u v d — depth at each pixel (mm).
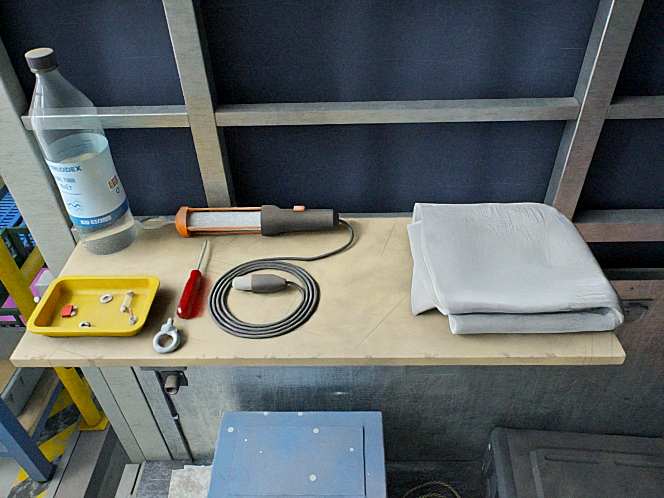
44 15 753
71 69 806
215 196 892
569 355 680
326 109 792
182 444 1416
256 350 701
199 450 1435
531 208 823
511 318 684
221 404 1291
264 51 784
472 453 1420
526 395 1244
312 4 753
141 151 904
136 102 843
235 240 876
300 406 1290
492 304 663
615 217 923
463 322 680
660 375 1186
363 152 904
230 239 878
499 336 706
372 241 863
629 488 1177
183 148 895
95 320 746
